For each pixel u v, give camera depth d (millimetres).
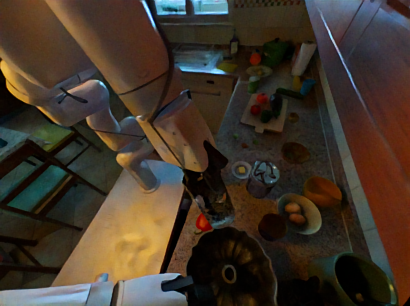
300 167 758
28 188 1299
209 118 1921
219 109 1769
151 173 823
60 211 1630
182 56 1707
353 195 602
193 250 501
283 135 898
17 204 1215
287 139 877
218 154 223
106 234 751
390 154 136
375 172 145
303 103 1072
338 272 505
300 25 1465
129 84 155
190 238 595
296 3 1375
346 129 197
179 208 832
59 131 1739
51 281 1273
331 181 703
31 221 1589
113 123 572
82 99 415
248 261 532
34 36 147
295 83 1154
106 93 487
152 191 870
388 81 154
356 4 248
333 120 852
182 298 239
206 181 275
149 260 673
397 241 116
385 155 139
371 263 402
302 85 1090
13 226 1572
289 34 1534
